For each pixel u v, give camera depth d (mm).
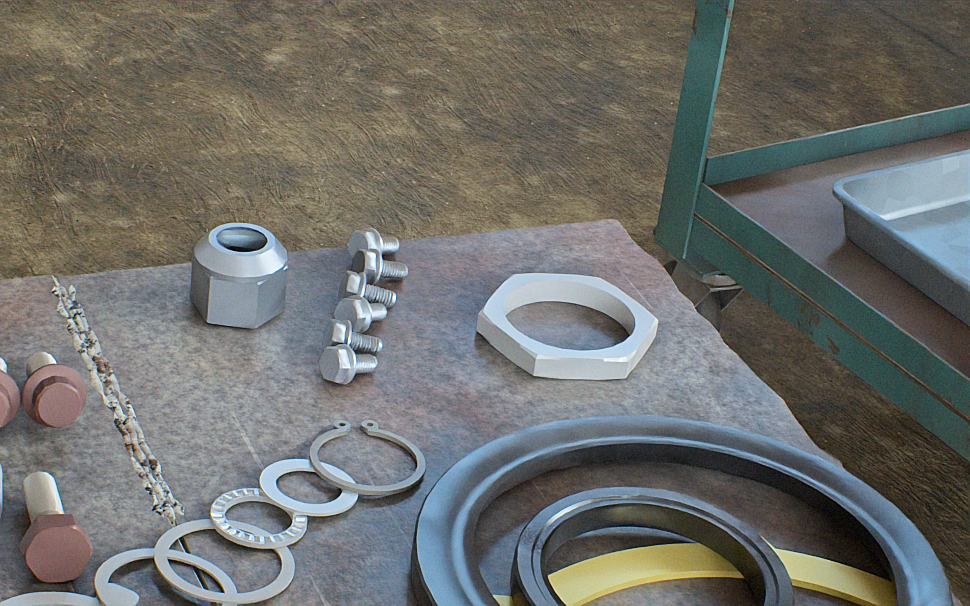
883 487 1688
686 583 634
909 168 1728
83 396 659
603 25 2368
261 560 618
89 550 595
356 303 719
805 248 1676
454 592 598
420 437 680
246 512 636
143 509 630
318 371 704
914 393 1541
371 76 2187
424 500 635
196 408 677
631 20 2389
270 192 1959
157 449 656
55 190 1914
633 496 646
